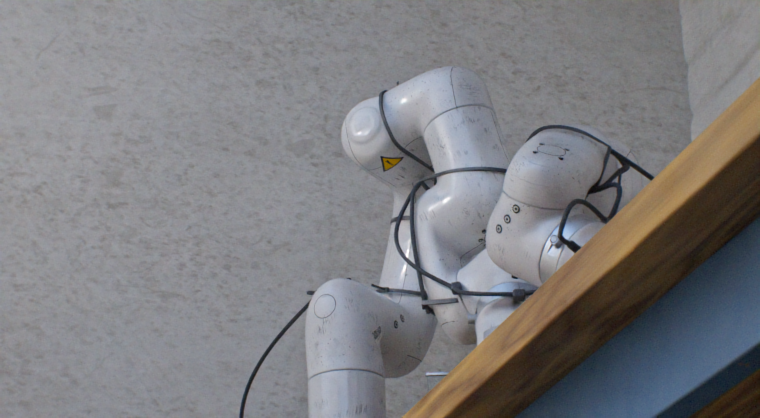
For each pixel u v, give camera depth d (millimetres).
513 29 2578
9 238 2256
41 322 2231
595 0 2636
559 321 1282
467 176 2043
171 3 2438
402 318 2135
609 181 1866
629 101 2590
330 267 2366
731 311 1151
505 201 1824
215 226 2341
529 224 1810
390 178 2163
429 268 2036
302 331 2323
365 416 2031
